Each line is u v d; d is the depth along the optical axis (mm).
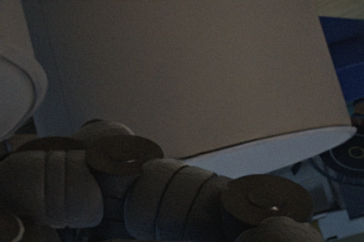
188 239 203
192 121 277
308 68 299
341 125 306
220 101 279
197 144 275
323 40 321
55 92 301
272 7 297
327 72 310
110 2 288
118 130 259
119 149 219
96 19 289
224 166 312
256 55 286
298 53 298
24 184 210
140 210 208
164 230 206
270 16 295
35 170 212
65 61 296
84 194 212
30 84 128
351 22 1607
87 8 291
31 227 208
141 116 280
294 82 291
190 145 276
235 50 284
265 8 294
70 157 216
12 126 152
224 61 282
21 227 206
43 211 212
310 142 313
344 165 6087
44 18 303
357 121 7827
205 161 281
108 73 286
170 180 208
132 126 281
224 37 284
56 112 302
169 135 277
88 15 290
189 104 278
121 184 210
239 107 279
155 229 208
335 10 596
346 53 1586
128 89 282
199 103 278
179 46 282
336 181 6224
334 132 304
